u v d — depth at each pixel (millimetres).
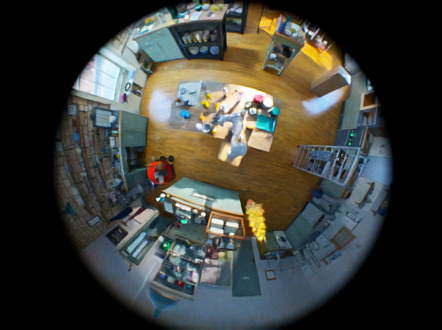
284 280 1210
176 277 1091
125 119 1185
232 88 923
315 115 1427
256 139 1114
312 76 1074
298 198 2194
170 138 1995
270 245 2064
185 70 1402
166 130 1936
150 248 1513
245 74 1372
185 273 1245
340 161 742
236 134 532
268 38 879
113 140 1161
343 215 1084
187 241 1859
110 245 951
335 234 1035
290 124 1625
